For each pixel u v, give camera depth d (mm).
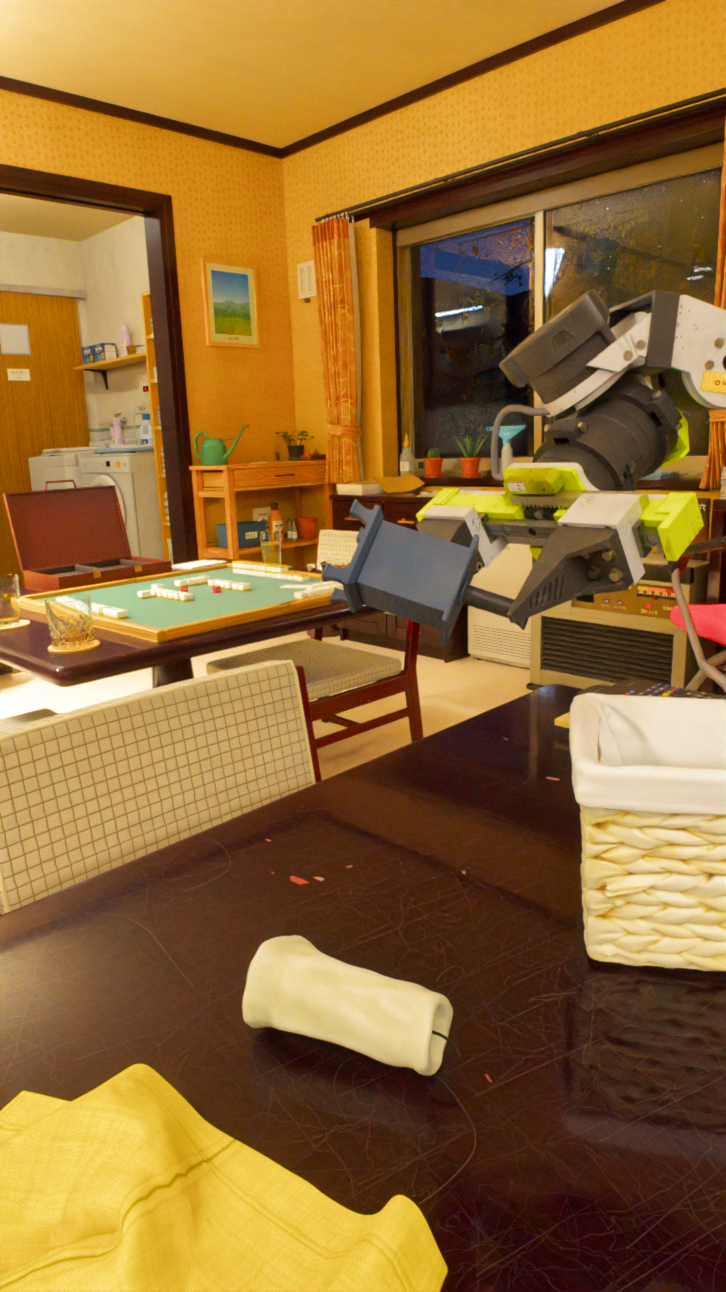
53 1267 319
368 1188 379
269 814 781
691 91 2643
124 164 3512
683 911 513
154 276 3770
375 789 829
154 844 904
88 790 849
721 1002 496
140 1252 315
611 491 451
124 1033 489
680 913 513
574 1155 393
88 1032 491
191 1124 406
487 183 3252
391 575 451
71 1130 374
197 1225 352
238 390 4104
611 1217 359
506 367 515
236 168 3901
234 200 3921
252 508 4274
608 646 2820
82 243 5633
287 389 4317
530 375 512
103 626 1627
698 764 617
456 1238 352
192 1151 384
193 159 3736
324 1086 443
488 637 3410
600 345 498
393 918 602
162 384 3893
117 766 875
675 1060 451
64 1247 330
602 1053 459
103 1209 337
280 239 4141
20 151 3205
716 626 2006
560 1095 430
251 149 3917
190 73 3167
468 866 672
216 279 3902
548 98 3005
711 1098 423
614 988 514
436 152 3409
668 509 428
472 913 604
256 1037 483
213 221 3859
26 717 1949
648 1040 467
